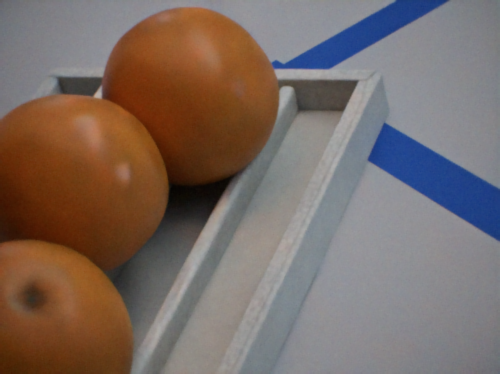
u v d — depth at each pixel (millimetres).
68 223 520
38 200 519
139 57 564
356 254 564
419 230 566
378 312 536
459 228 562
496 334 513
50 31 756
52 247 488
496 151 594
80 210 519
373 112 613
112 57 578
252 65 569
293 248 542
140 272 578
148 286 570
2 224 530
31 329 463
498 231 555
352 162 592
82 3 772
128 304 564
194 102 557
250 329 514
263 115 573
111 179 521
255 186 601
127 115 539
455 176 587
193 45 561
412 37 674
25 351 461
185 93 557
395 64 660
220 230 570
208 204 602
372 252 562
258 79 570
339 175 579
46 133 523
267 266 563
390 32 681
